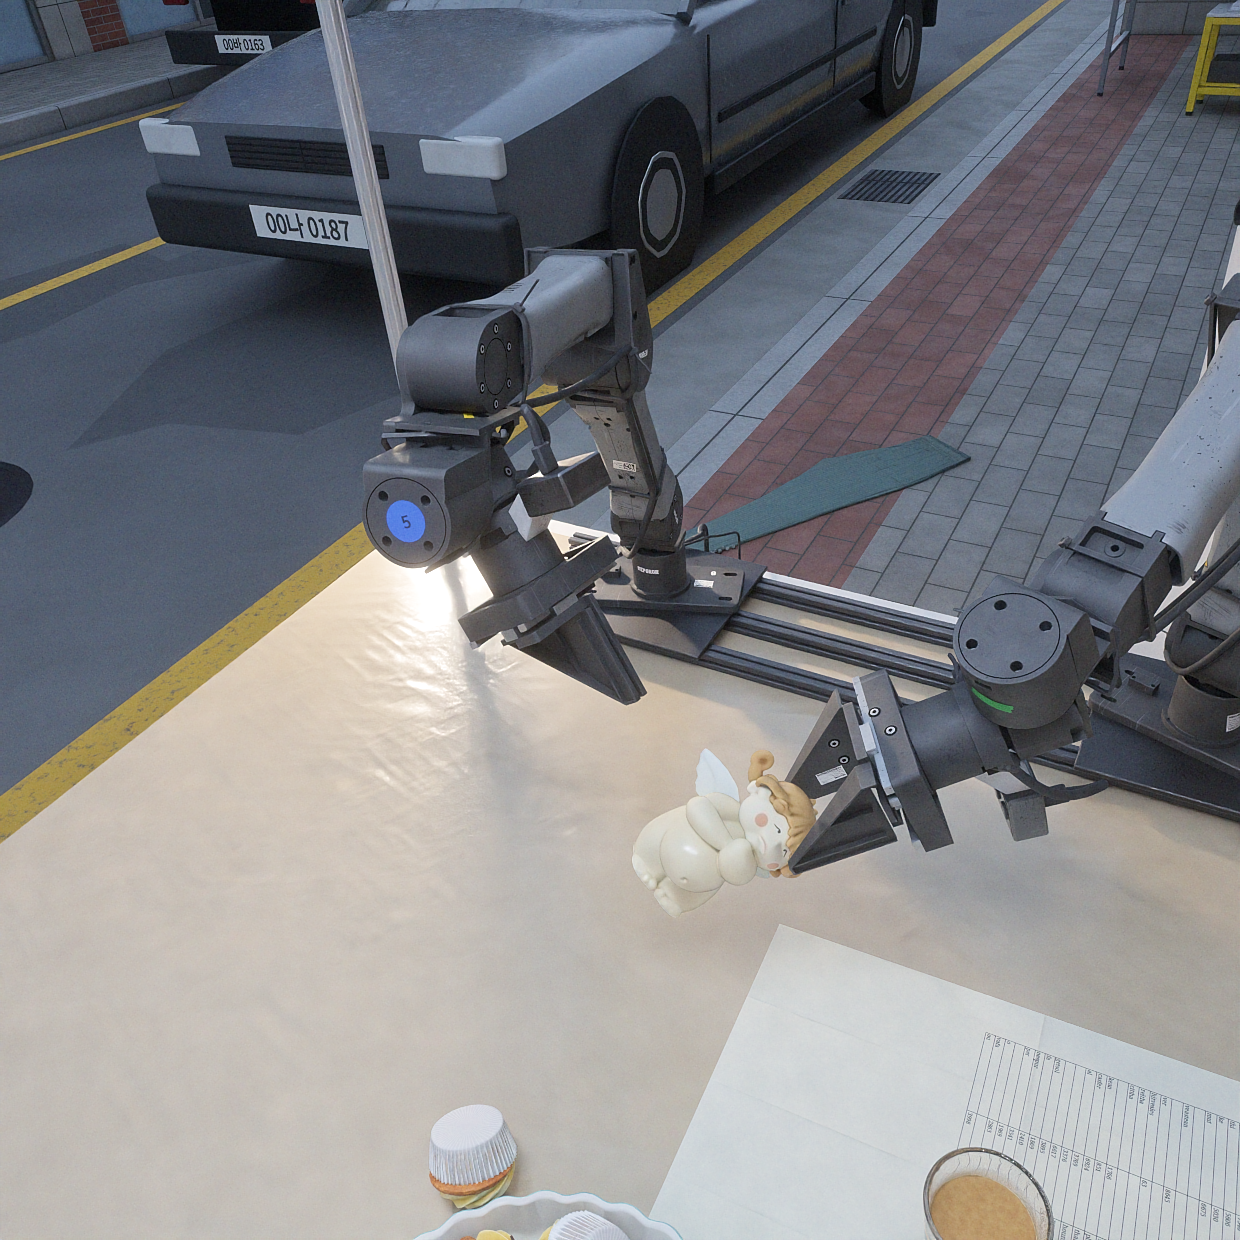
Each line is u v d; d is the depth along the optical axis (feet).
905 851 3.060
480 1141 2.280
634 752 3.467
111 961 2.957
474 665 3.892
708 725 3.544
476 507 2.162
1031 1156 2.353
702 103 13.441
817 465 9.531
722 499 9.236
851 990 2.714
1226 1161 2.314
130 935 3.024
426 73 12.170
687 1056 2.604
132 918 3.072
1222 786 3.054
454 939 2.931
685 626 3.844
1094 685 2.148
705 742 3.480
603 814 3.260
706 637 3.783
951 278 13.026
